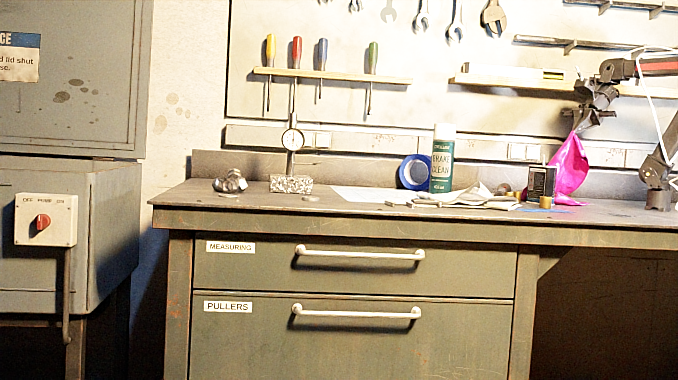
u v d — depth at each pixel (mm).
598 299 2192
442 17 2028
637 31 2105
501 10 2010
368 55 1976
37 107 1880
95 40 1901
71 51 1893
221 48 1982
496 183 2070
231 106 1975
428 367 1382
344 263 1342
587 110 1802
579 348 2199
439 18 2027
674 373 2247
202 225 1278
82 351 1425
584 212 1570
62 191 1366
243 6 1955
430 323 1374
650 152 2128
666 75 1744
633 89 2041
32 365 1994
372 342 1363
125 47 1911
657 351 2233
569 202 1743
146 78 1918
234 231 1287
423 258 1326
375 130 2057
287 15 1973
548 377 2194
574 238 1370
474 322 1385
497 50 2057
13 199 1355
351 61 2006
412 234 1329
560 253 1410
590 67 2097
